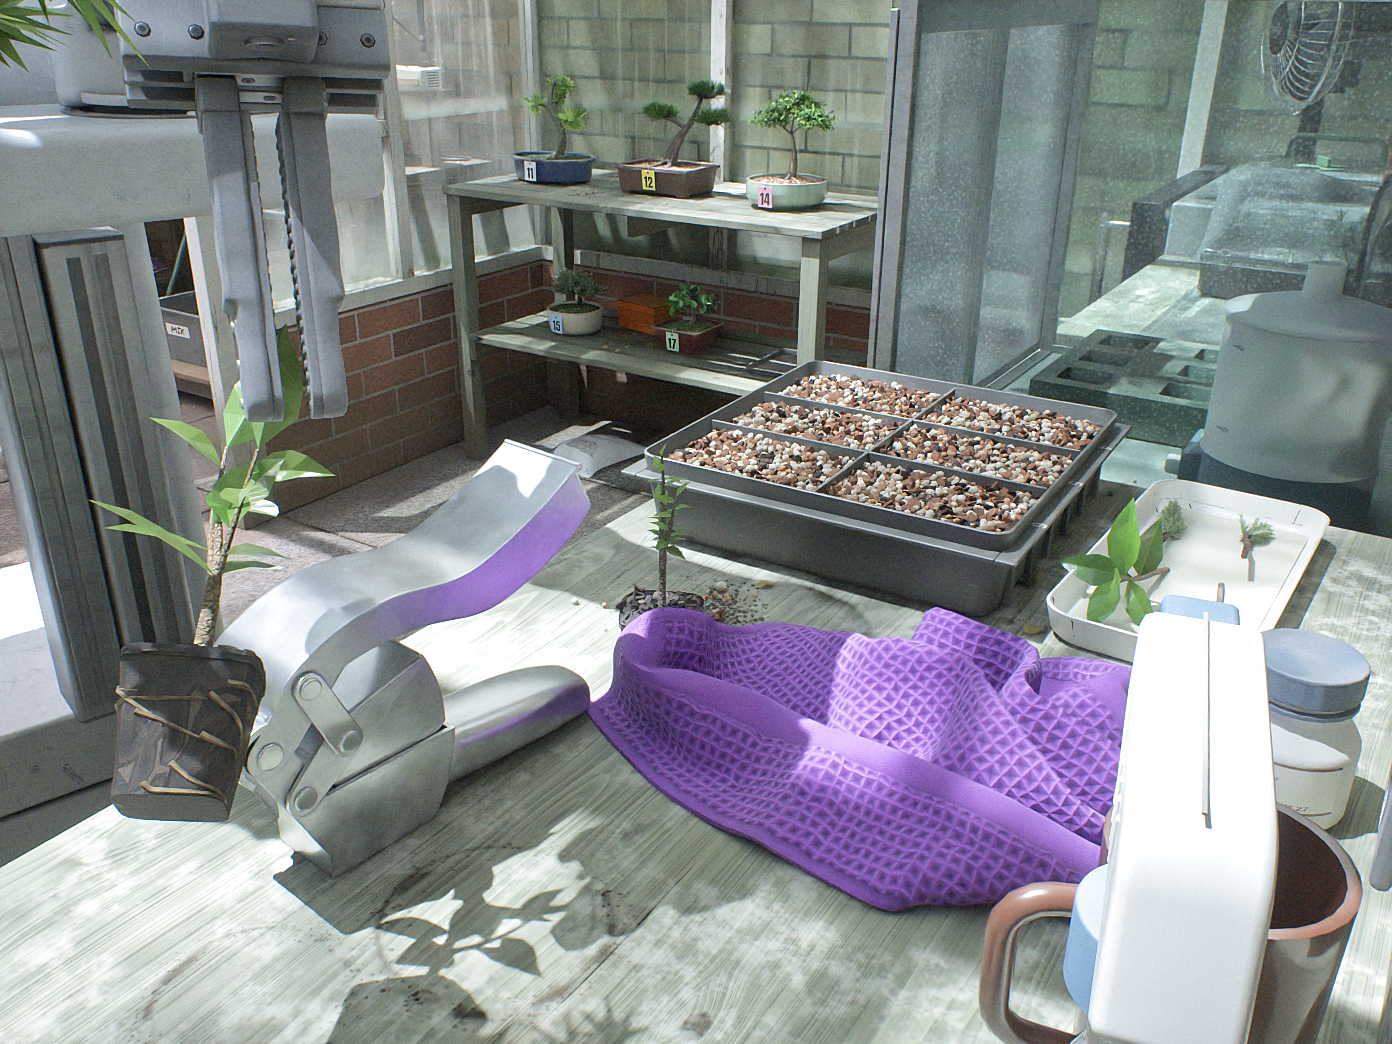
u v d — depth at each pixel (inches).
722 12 118.40
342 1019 17.09
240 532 113.84
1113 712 21.24
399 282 123.34
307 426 117.68
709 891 19.56
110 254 33.31
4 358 32.46
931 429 33.73
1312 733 20.33
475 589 20.18
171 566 37.26
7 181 23.16
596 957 18.18
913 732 22.23
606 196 114.61
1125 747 8.98
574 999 17.46
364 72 15.47
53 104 28.55
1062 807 19.46
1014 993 17.60
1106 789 19.88
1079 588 28.84
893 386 37.41
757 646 26.03
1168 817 7.72
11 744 40.15
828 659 24.37
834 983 17.76
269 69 15.04
